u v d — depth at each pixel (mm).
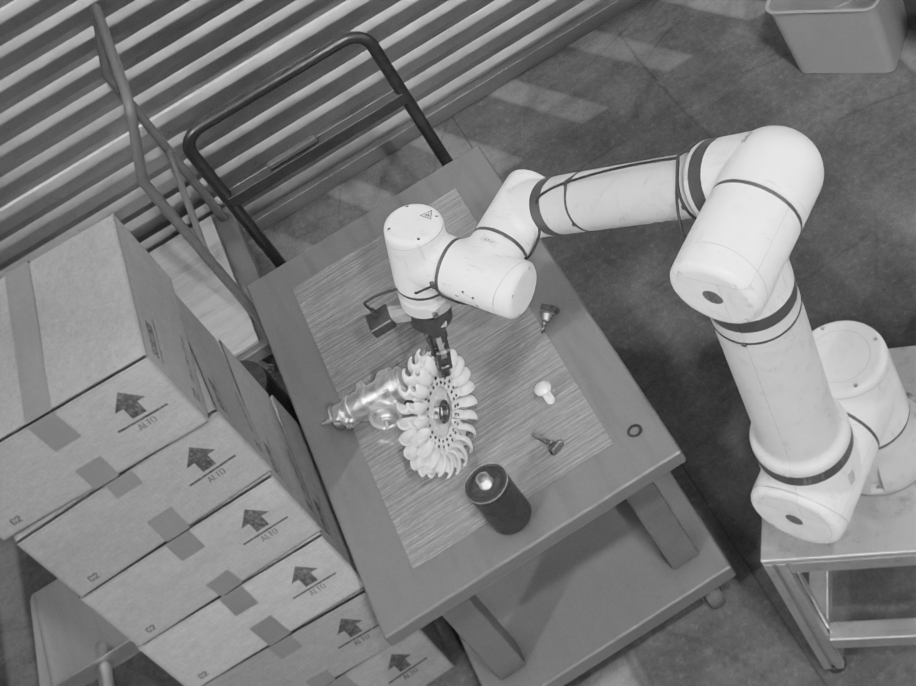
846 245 3624
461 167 3362
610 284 3821
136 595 2739
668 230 3874
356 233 3342
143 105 4144
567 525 2620
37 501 2541
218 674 2948
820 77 4049
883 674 2880
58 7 3901
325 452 2935
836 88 3998
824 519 2387
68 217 4227
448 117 4506
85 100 4075
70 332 2564
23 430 2447
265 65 4207
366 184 4449
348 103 4381
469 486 2596
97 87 4071
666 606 2958
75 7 3921
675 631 3101
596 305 3790
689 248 2019
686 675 3027
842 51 3949
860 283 3531
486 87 4501
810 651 2965
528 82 4493
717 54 4265
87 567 2649
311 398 3048
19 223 4177
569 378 2834
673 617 3124
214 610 2844
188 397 2539
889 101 3895
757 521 3204
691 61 4286
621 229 3938
